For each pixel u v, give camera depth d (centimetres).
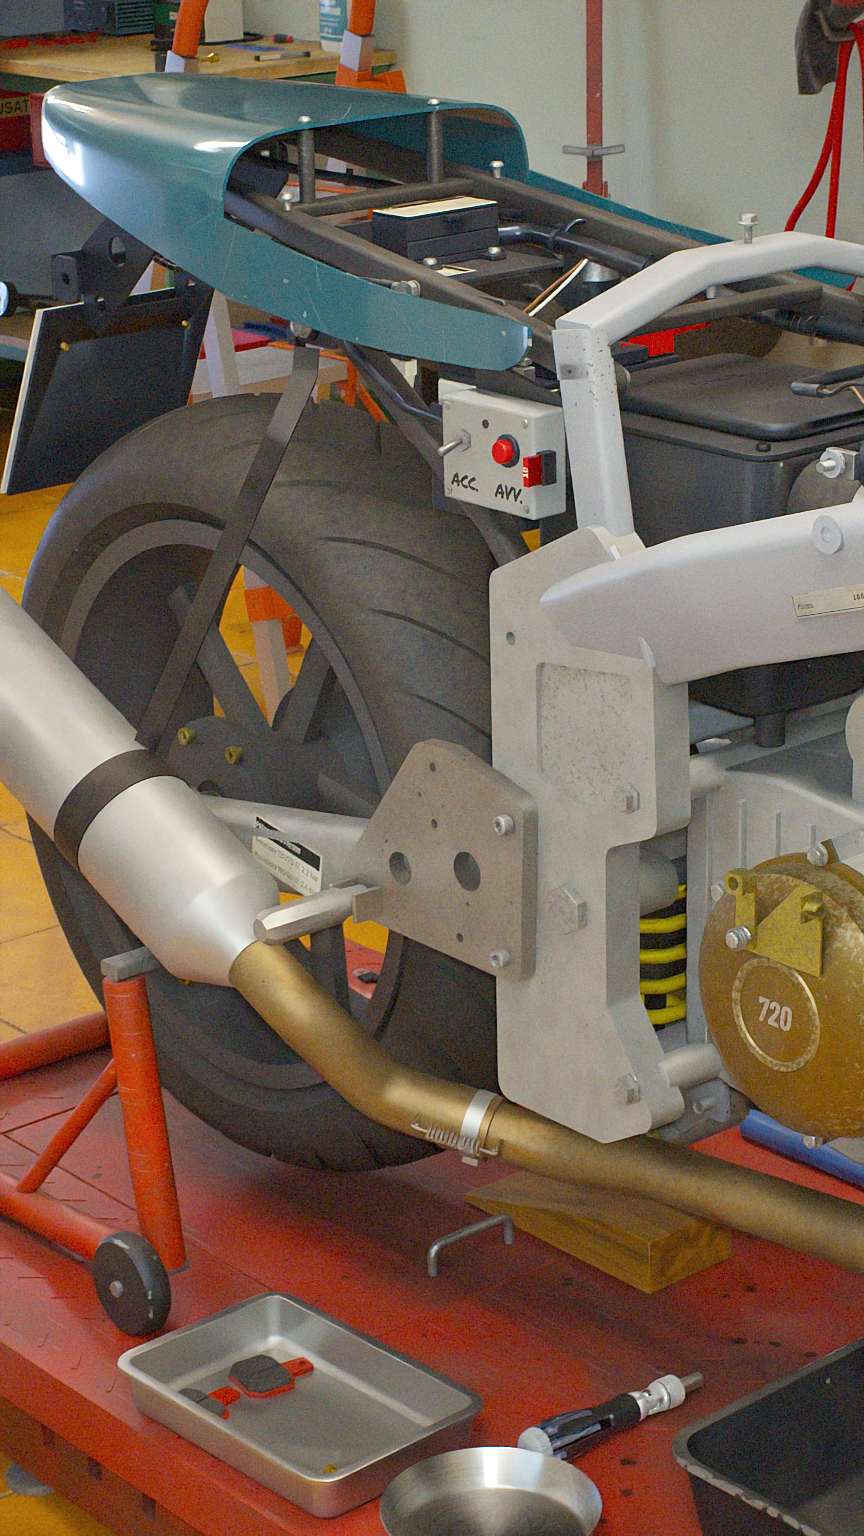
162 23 581.4
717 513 200.6
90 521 257.7
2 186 665.5
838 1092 190.4
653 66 513.1
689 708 217.8
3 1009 356.1
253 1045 263.1
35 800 236.1
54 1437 258.1
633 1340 242.8
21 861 399.8
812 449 199.1
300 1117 254.2
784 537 181.6
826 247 209.6
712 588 188.2
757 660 190.3
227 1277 253.8
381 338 214.5
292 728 256.3
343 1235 260.1
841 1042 188.9
